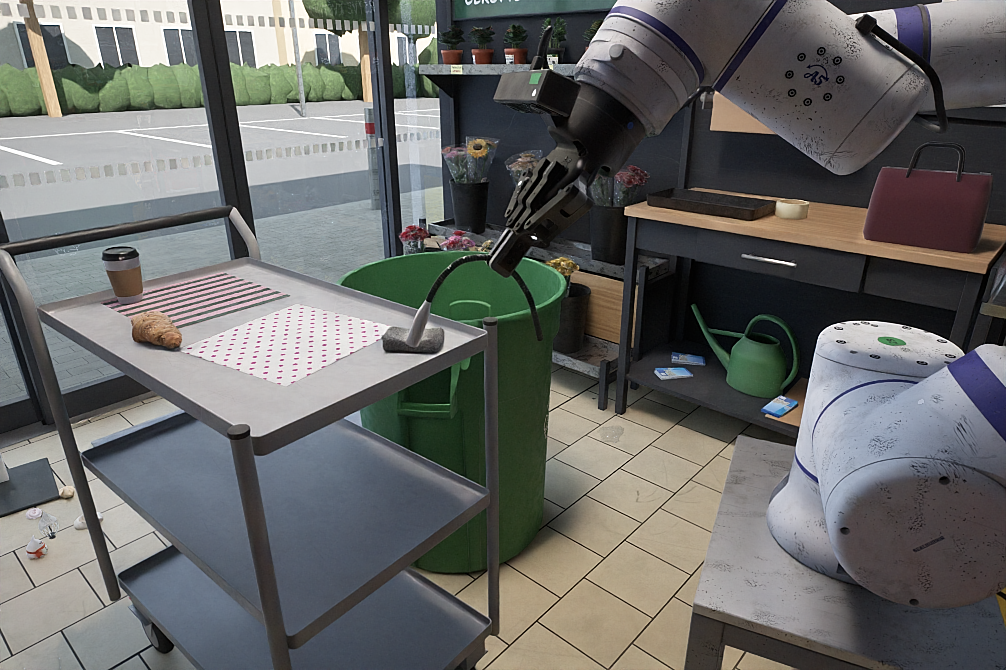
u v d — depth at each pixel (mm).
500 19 3139
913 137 2157
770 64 518
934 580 590
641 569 1852
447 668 1280
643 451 2416
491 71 2959
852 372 740
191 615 1421
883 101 504
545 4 2922
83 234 1337
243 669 1293
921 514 571
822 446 698
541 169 581
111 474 1341
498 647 1606
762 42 513
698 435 2518
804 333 2588
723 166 2614
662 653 1588
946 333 2256
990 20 582
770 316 2359
